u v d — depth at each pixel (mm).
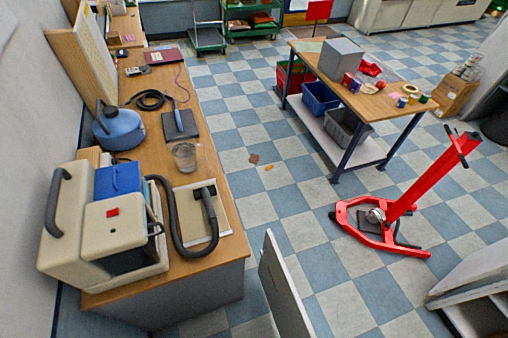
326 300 1605
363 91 1806
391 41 4342
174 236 919
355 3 4530
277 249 1025
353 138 1816
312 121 2514
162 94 1499
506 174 2396
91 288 753
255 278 1675
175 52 1876
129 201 698
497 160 2516
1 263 540
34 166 739
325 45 1861
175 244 901
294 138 2601
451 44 4369
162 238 865
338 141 2275
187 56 3667
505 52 2449
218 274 1010
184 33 4023
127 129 1162
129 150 1230
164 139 1291
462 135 1226
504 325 1450
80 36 1078
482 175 2374
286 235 1887
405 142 2635
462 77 2618
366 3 4300
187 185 1098
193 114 1436
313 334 838
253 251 1795
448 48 4253
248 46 3973
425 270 1759
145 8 3594
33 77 855
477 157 2532
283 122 2765
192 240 935
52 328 646
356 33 4509
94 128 1156
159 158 1204
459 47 4299
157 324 1331
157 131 1329
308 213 2020
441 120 2913
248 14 4130
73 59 1112
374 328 1515
